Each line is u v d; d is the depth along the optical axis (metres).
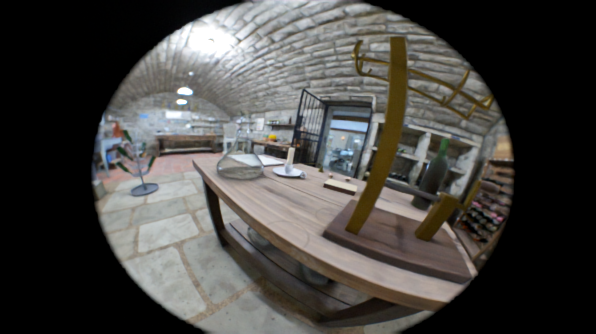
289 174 0.514
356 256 0.146
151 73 0.969
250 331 0.204
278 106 2.975
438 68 0.600
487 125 0.658
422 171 1.624
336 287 0.427
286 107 2.899
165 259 0.432
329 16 0.490
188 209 1.048
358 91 1.665
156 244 0.498
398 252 0.129
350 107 2.248
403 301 0.073
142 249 0.387
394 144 0.124
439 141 1.361
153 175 1.505
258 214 0.223
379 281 0.099
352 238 0.163
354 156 4.658
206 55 1.136
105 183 0.673
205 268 0.516
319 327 0.271
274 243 0.193
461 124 1.010
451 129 1.182
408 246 0.139
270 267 0.521
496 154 0.497
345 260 0.139
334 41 0.867
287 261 0.583
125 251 0.276
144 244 0.433
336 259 0.140
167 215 0.836
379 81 1.284
